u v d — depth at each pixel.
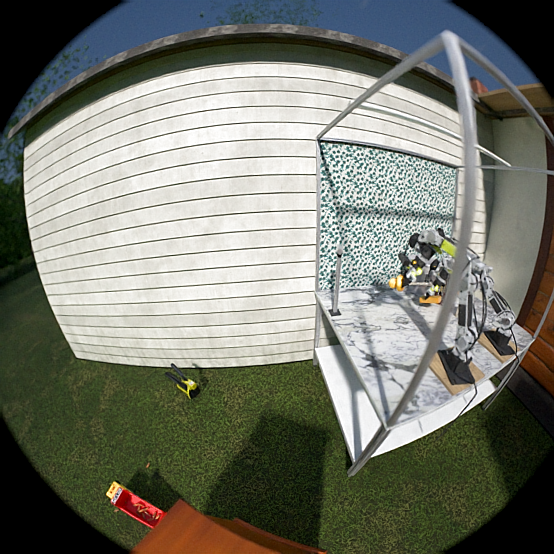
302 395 1.395
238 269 1.356
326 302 1.271
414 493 0.566
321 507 0.614
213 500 0.628
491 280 0.713
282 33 0.676
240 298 1.436
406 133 1.136
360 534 0.420
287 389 1.454
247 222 1.252
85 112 0.708
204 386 1.448
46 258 1.023
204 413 1.208
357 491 0.676
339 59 0.881
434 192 1.261
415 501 0.516
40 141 0.631
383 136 1.136
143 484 0.598
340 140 1.062
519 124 0.763
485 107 0.898
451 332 0.872
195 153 1.040
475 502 0.320
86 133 0.785
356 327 1.013
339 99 1.012
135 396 1.228
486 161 1.265
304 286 1.472
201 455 0.896
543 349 0.839
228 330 1.522
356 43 0.717
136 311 1.353
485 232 1.568
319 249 1.309
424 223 1.347
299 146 1.116
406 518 0.435
